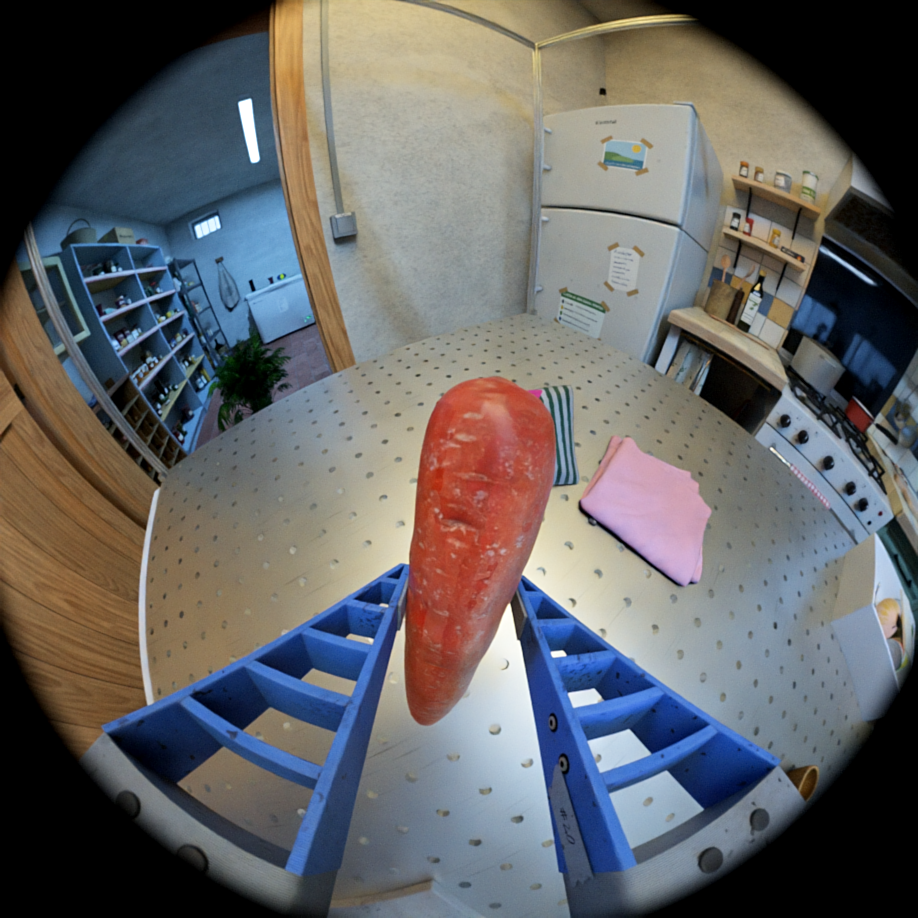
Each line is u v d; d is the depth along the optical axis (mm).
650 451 388
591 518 315
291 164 303
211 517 316
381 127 336
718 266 614
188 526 299
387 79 204
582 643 58
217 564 268
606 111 253
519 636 68
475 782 119
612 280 667
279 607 236
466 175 569
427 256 734
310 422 470
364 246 601
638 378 555
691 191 308
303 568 274
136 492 512
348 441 427
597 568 268
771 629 150
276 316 2910
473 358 610
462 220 695
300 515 327
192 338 1898
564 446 337
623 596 240
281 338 3185
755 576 210
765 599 182
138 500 506
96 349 485
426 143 430
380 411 479
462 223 703
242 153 825
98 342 479
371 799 97
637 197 418
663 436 413
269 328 2948
